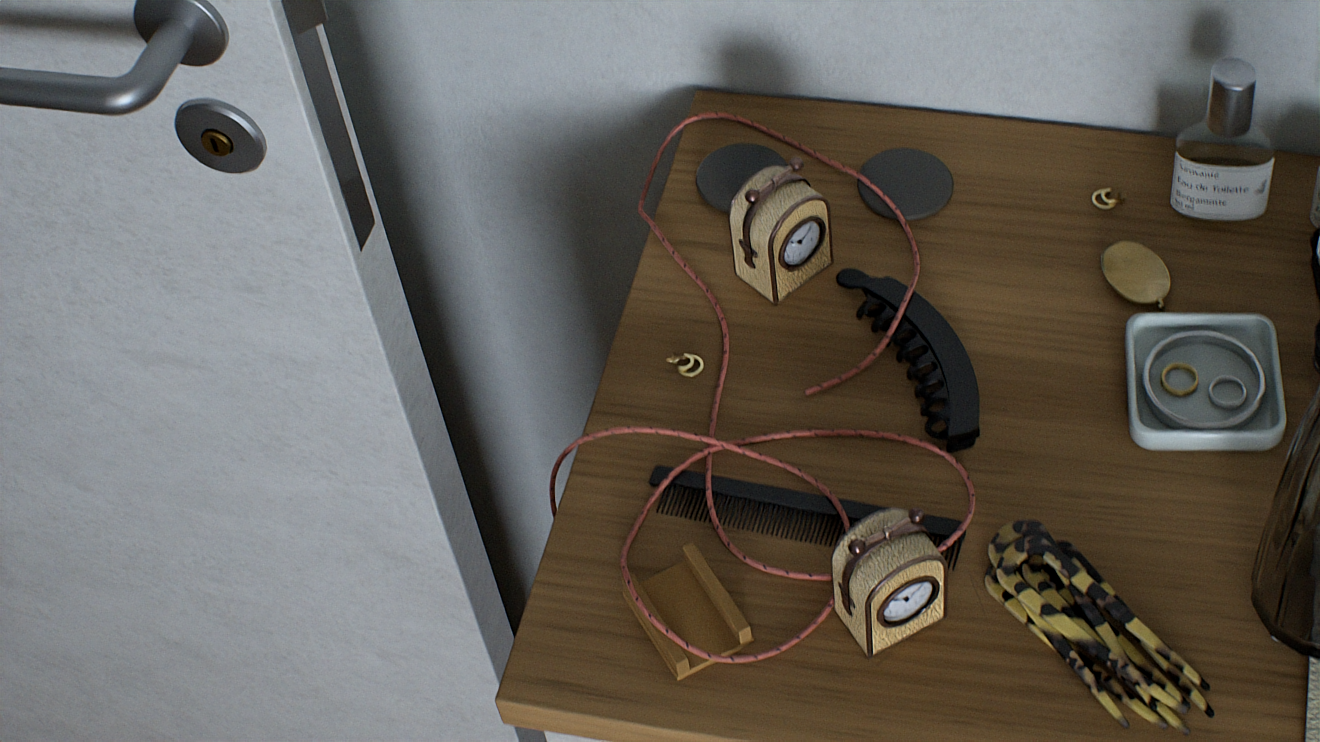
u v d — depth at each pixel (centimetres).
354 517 130.7
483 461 166.6
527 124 133.4
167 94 102.1
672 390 111.1
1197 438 103.0
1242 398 105.1
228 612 147.5
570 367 153.4
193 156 104.6
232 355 119.7
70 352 125.0
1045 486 104.0
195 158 104.7
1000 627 98.9
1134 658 96.3
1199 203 113.0
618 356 113.1
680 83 126.9
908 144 121.1
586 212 138.9
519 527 173.3
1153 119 119.0
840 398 109.4
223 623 149.3
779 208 110.0
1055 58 117.4
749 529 104.6
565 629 101.9
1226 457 103.7
